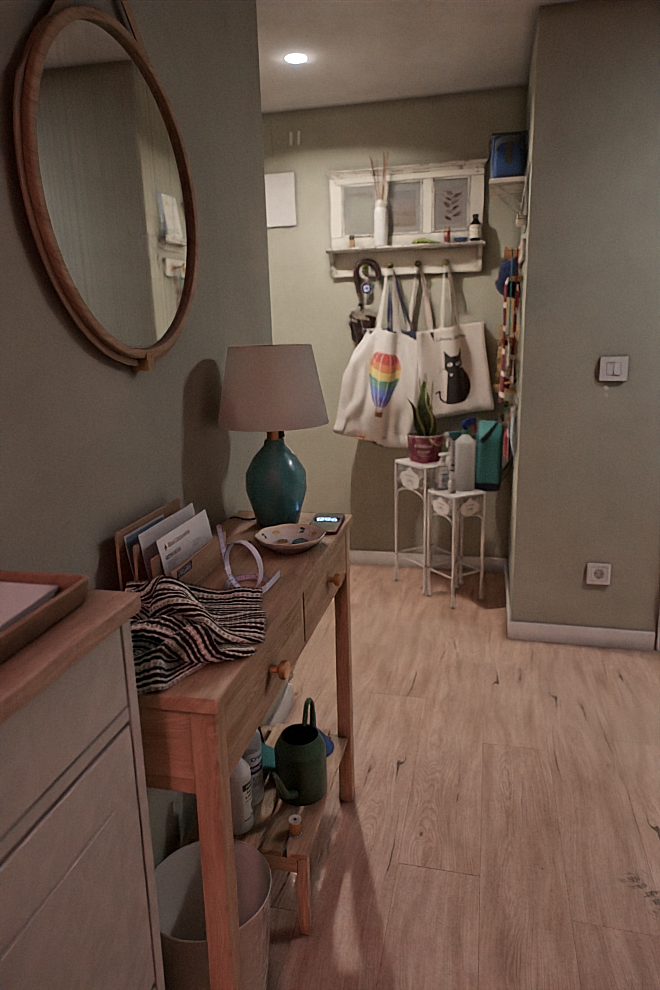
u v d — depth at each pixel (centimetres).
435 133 308.7
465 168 307.4
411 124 310.1
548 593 268.7
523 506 262.7
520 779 192.0
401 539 358.3
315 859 165.5
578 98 226.8
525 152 268.5
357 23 231.5
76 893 69.1
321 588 143.7
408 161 314.0
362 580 342.7
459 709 226.9
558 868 161.2
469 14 227.7
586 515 258.1
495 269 316.4
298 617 126.6
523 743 208.1
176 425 142.8
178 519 130.8
